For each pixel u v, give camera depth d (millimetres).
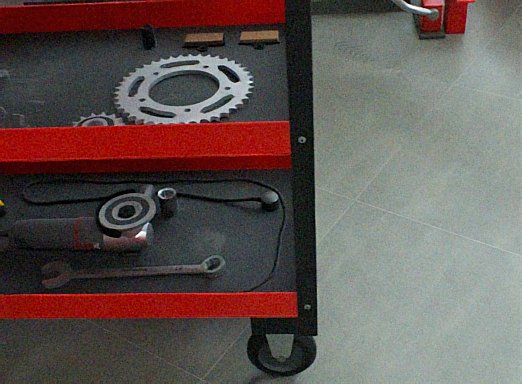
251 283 1289
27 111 1163
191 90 1180
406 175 1828
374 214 1721
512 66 2206
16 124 1135
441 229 1666
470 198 1743
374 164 1872
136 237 1330
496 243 1619
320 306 1508
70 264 1357
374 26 2470
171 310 1233
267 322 1238
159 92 1182
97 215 1334
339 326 1464
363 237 1662
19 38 1369
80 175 1572
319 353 1415
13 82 1239
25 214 1480
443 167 1844
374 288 1538
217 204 1465
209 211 1450
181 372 1401
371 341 1429
